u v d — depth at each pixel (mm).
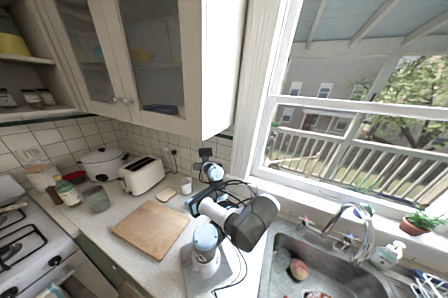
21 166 798
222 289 484
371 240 386
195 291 464
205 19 320
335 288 626
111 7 402
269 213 358
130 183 794
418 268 588
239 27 488
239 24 482
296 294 598
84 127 1011
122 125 1205
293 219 773
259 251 607
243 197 905
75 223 667
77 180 882
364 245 393
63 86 694
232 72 534
